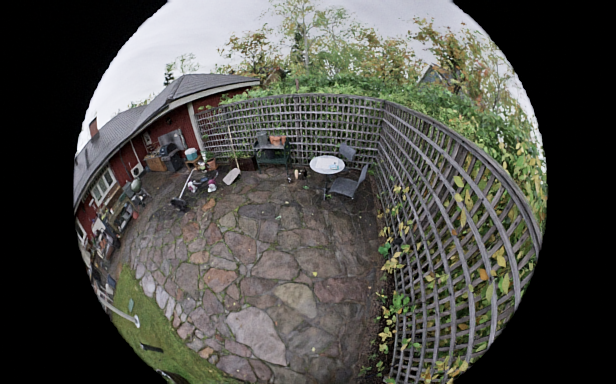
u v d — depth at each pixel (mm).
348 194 2466
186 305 1295
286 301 1629
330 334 1259
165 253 1925
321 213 2808
